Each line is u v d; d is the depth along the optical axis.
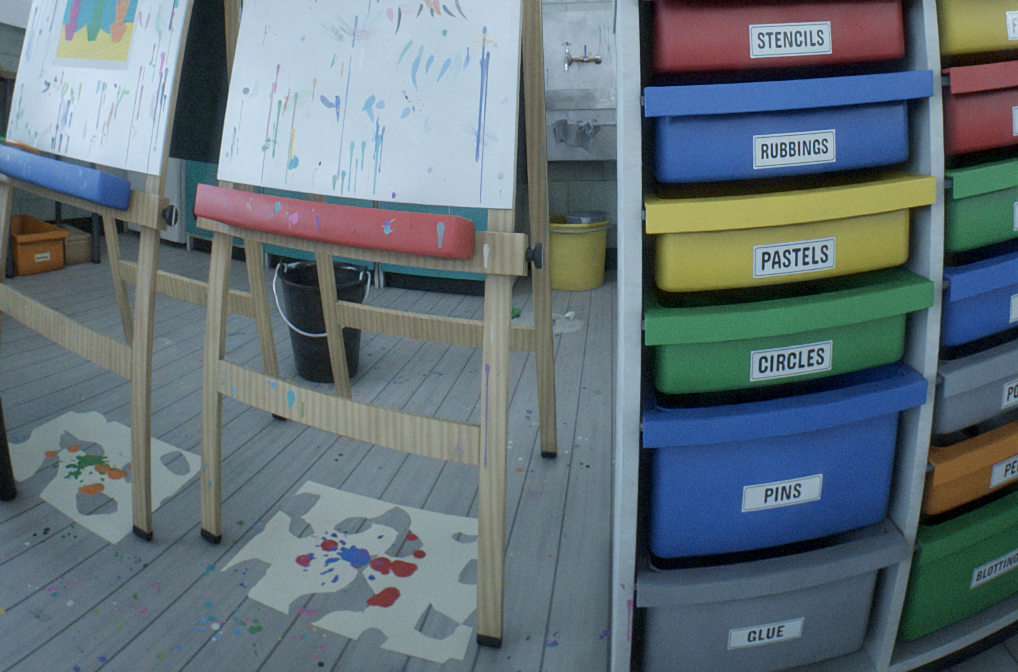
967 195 0.444
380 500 0.941
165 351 1.389
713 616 0.433
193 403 1.147
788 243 0.487
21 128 0.885
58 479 0.657
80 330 0.749
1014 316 0.434
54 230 1.835
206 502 0.714
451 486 1.021
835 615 0.410
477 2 0.927
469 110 0.869
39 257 1.659
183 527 0.701
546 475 1.076
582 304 2.322
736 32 0.523
